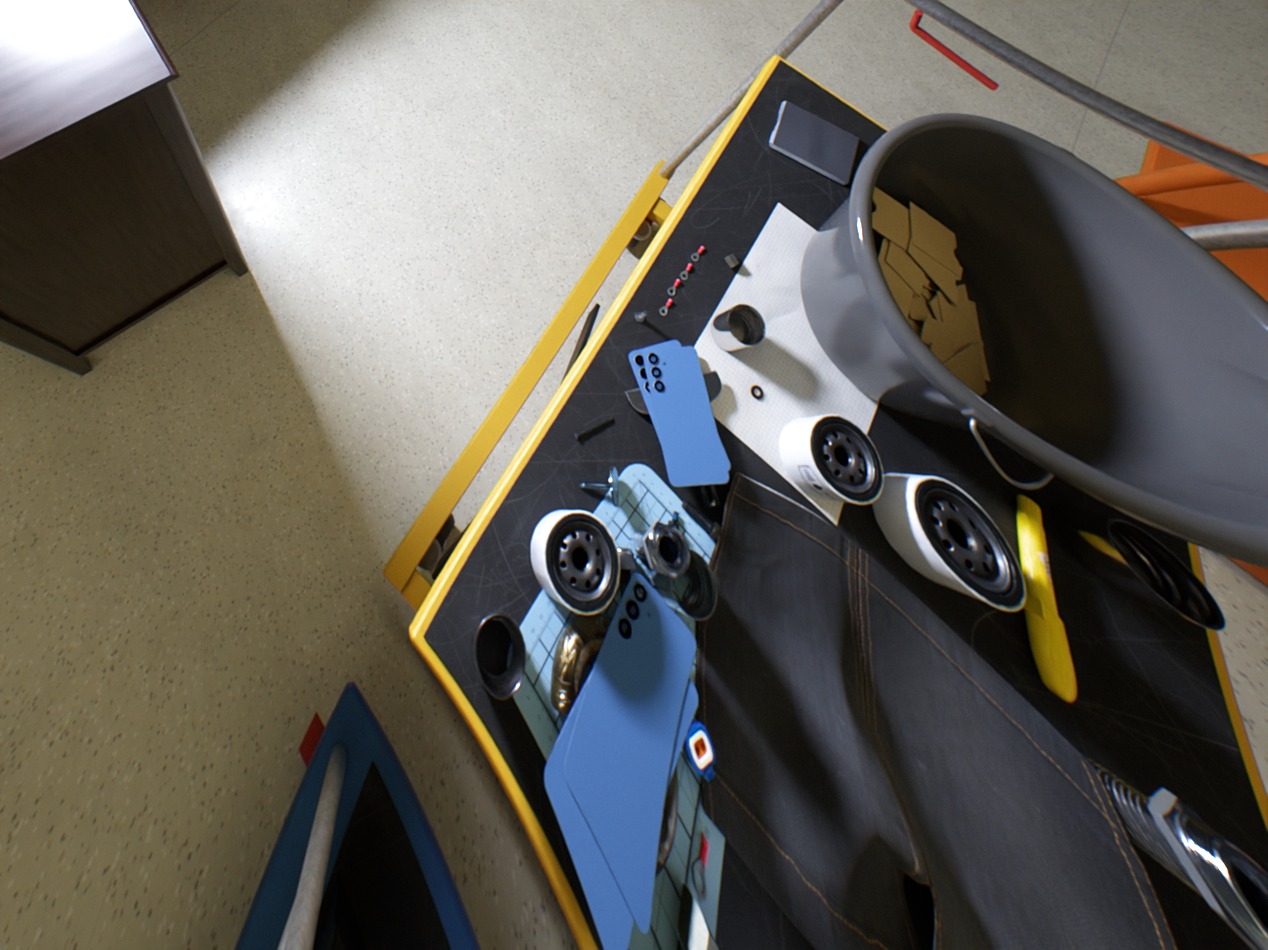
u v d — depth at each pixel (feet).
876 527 2.835
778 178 3.539
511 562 2.626
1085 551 2.889
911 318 2.941
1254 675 5.257
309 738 4.021
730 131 3.655
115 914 4.144
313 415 5.075
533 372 4.854
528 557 2.639
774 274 3.287
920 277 3.017
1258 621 5.381
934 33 7.479
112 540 4.616
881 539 2.820
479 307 5.573
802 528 2.783
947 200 3.214
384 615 4.567
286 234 5.693
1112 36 7.715
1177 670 2.850
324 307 5.449
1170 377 2.732
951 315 3.051
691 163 6.403
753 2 7.420
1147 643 2.861
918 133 2.847
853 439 2.775
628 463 2.830
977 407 2.332
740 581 2.670
